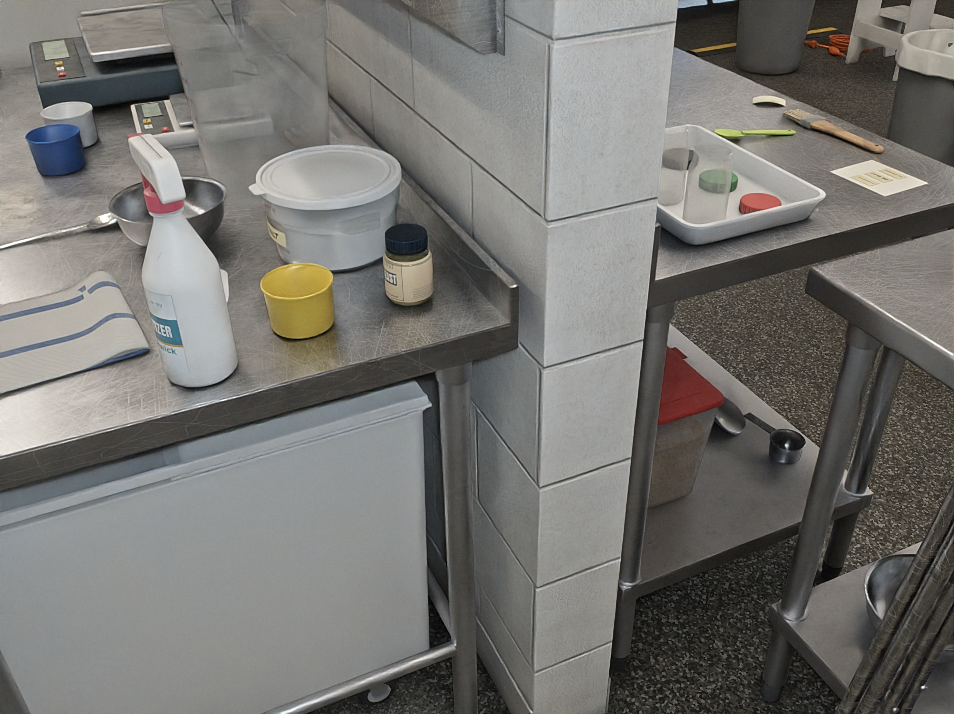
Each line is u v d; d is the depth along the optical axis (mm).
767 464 1852
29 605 1202
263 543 1318
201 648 1378
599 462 1300
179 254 931
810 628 1532
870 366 1257
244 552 1312
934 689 1431
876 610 1540
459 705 1564
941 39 3334
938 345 1064
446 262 1240
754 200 1339
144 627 1307
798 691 1703
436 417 1656
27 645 1236
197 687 1419
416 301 1135
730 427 1948
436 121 1288
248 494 1258
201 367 994
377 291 1179
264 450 1222
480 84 1121
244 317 1132
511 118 1065
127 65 1777
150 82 1766
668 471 1706
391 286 1130
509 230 1151
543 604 1417
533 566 1380
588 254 1095
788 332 2711
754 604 1873
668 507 1754
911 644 1062
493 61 1071
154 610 1298
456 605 1419
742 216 1250
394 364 1070
